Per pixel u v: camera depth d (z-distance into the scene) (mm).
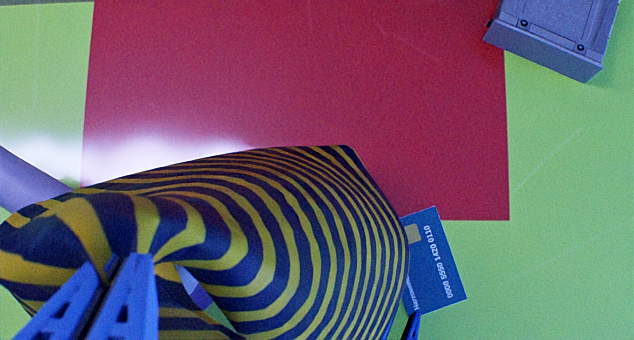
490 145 621
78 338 113
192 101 629
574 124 623
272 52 635
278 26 638
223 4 642
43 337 113
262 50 635
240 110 628
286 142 623
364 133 624
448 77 630
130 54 636
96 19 642
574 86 628
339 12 640
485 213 613
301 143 623
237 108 628
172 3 643
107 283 128
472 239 610
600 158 619
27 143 626
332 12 640
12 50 639
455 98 628
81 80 634
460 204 614
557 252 607
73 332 113
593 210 612
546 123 624
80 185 620
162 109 629
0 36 641
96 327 114
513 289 603
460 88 629
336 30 637
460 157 620
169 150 623
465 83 629
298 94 629
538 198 614
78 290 124
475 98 627
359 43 635
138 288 125
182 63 635
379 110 627
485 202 614
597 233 609
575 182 616
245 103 629
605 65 631
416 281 604
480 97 627
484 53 633
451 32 636
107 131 626
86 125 627
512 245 609
